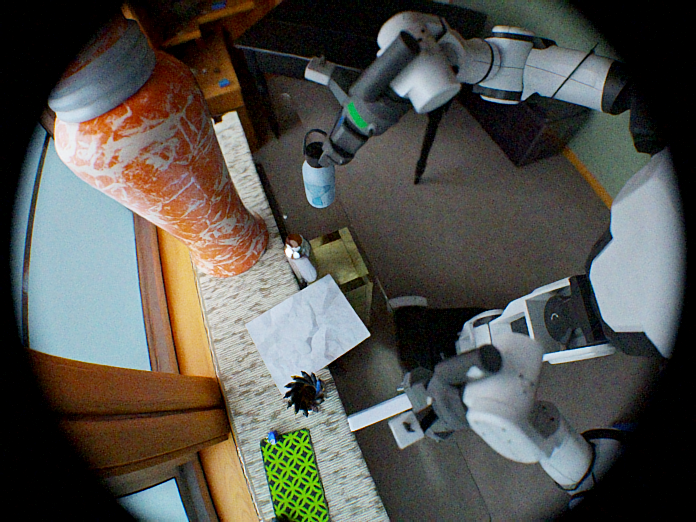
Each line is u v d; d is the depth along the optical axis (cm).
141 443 41.4
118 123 37.8
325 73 41.1
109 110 37.7
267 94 176.5
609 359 143.4
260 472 66.2
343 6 159.3
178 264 94.6
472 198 187.8
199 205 59.0
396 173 197.4
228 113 117.1
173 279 92.5
